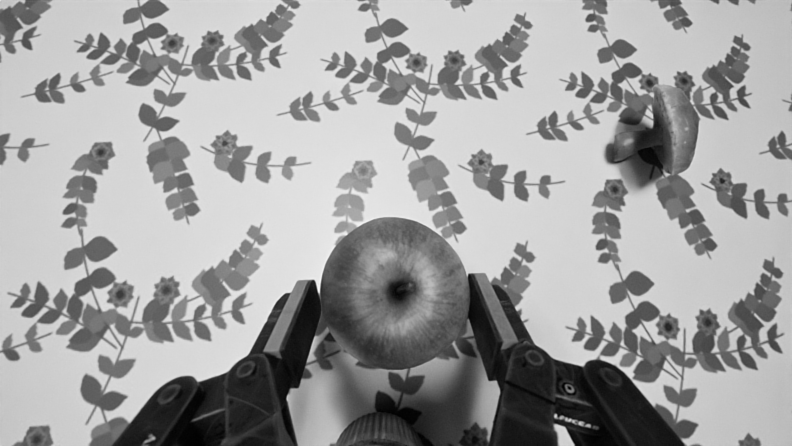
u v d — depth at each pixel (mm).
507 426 58
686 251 170
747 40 194
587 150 177
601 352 160
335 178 169
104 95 171
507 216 169
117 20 179
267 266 160
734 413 157
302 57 180
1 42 174
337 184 168
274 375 80
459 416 152
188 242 160
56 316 152
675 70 188
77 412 145
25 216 159
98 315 153
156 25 179
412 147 173
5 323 150
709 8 197
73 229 159
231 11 183
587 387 71
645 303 165
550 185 173
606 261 167
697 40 193
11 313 151
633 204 173
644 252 169
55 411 145
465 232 167
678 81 187
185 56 177
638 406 65
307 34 182
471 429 151
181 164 167
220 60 177
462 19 188
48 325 151
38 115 168
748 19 197
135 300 154
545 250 167
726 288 168
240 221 163
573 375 77
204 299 156
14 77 171
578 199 172
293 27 183
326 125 173
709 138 182
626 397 67
